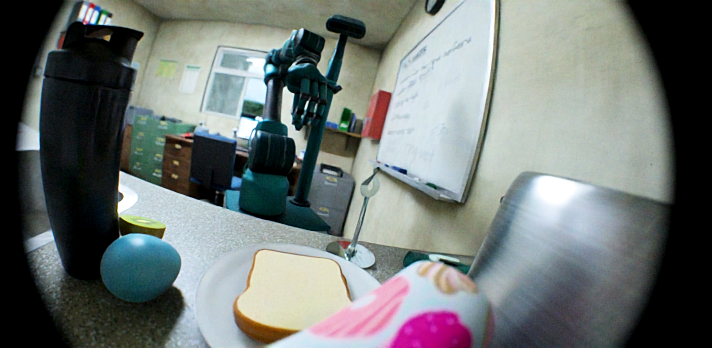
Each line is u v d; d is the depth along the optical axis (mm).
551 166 295
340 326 79
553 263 84
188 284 161
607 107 178
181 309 130
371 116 1703
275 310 141
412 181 757
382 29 2022
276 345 75
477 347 69
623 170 150
